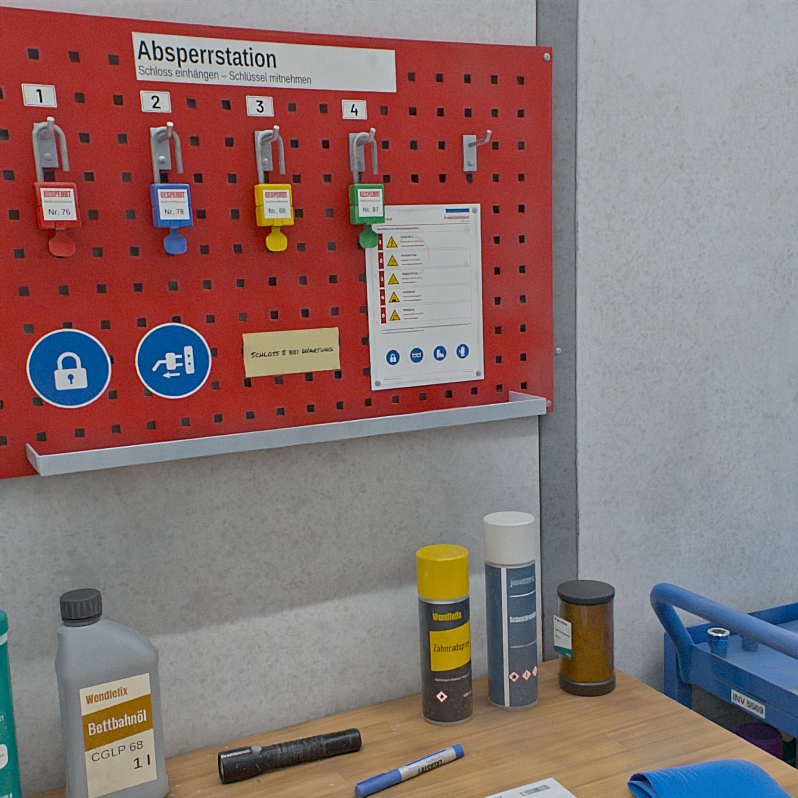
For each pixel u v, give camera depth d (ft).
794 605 5.474
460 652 4.216
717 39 4.775
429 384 4.334
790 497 5.458
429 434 4.432
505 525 4.226
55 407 3.678
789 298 5.231
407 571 4.490
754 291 5.122
